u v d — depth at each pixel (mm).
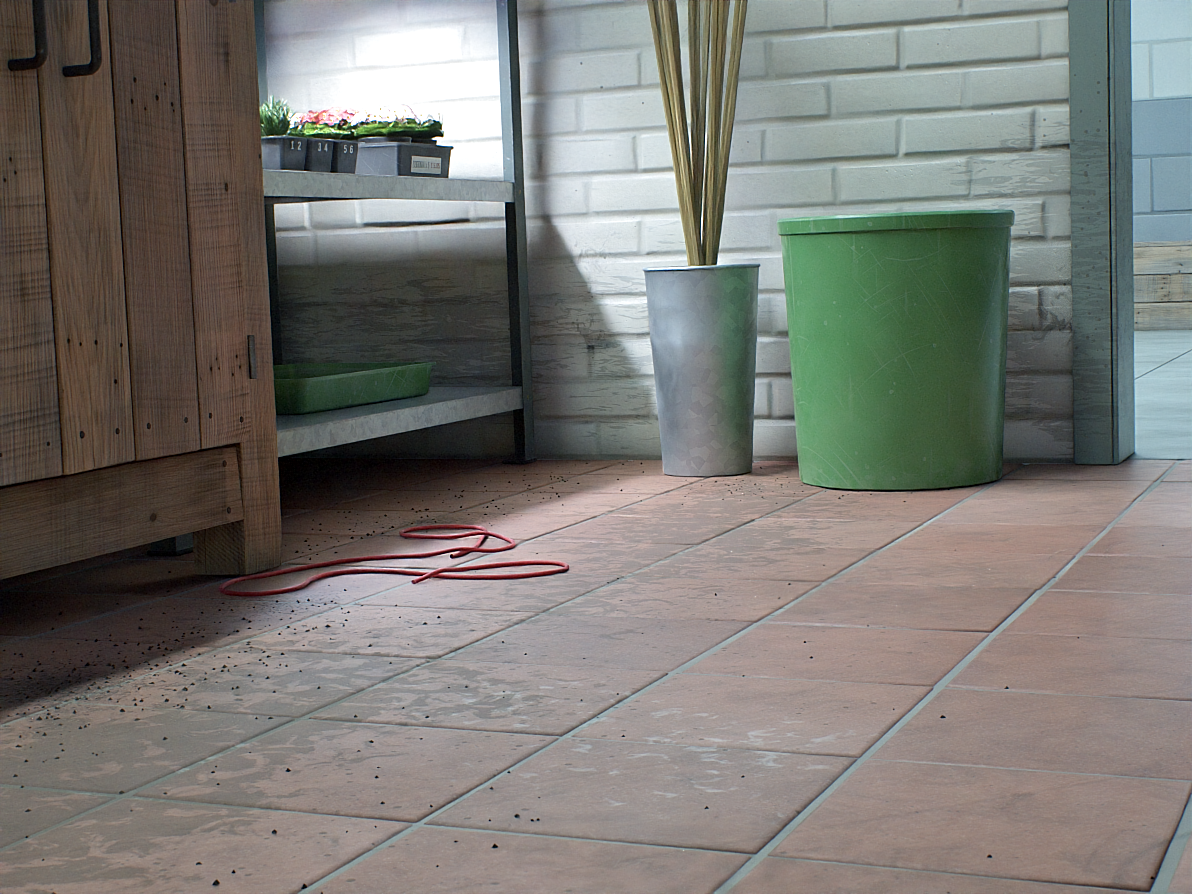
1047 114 2718
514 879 1001
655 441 3008
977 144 2762
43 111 1688
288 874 1023
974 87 2755
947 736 1263
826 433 2568
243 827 1112
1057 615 1655
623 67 2962
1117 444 2720
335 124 2877
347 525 2390
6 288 1643
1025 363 2769
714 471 2762
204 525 1944
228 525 2019
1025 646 1528
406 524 2372
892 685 1410
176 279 1867
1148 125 6833
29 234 1669
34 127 1674
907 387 2505
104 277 1766
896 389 2508
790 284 2602
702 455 2759
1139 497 2392
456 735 1310
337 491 2755
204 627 1746
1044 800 1106
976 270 2509
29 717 1412
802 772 1184
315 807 1148
